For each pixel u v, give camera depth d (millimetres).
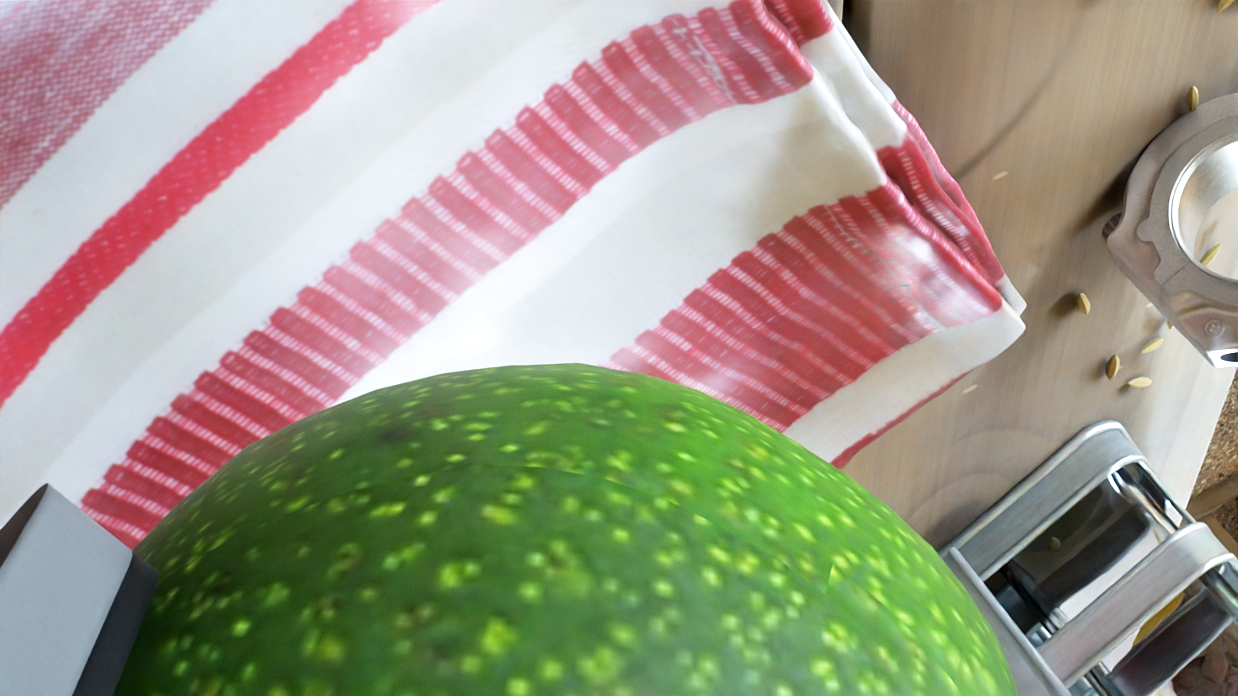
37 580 55
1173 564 388
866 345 307
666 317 268
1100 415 420
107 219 193
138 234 197
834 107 249
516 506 67
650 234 257
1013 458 405
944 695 72
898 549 81
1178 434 460
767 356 293
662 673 61
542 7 216
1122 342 401
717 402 92
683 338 275
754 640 65
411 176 220
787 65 236
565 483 69
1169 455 466
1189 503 2978
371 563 63
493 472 69
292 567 63
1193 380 442
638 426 77
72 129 181
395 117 214
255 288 214
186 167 196
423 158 219
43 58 172
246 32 191
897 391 322
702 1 223
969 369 326
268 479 72
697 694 61
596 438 74
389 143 215
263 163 204
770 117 247
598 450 73
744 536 71
